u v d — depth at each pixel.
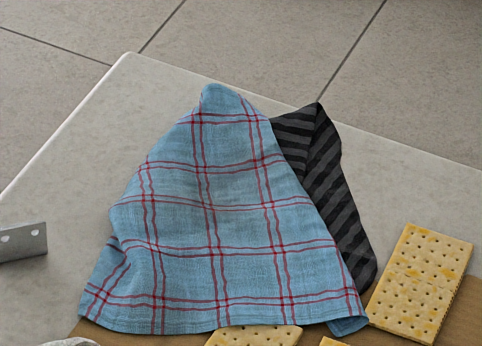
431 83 2.314
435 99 2.285
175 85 1.120
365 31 2.409
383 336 0.938
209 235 0.983
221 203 1.015
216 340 0.923
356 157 1.069
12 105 2.223
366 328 0.942
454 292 0.964
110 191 1.029
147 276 0.942
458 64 2.354
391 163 1.066
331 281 0.959
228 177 1.037
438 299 0.959
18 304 0.946
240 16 2.421
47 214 1.009
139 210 0.983
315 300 0.951
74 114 1.090
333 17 2.432
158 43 2.355
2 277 0.963
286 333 0.931
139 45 2.349
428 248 0.993
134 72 1.129
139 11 2.417
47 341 0.924
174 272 0.956
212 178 1.036
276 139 1.068
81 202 1.019
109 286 0.953
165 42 2.358
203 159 1.048
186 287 0.951
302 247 0.980
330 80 2.309
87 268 0.973
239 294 0.953
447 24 2.433
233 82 2.291
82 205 1.017
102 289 0.950
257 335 0.928
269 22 2.412
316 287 0.958
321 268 0.967
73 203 1.018
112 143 1.067
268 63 2.331
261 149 1.046
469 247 0.996
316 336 0.935
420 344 0.934
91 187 1.031
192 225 0.985
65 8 2.413
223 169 1.043
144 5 2.430
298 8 2.446
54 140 1.066
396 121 2.240
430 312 0.949
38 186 1.029
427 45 2.387
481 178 1.059
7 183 2.094
